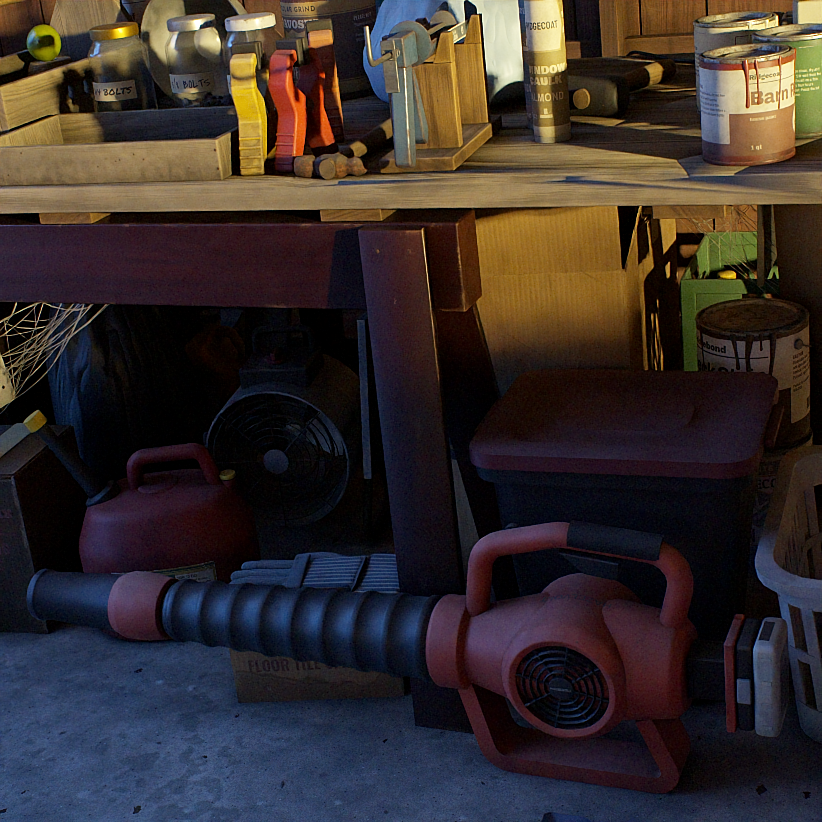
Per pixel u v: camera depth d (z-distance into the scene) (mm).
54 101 2343
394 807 1854
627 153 1872
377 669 1904
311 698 2103
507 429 1950
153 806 1910
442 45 1880
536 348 2211
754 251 3068
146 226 2050
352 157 1910
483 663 1817
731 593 1914
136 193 2020
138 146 2008
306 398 2431
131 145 2011
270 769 1958
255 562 2218
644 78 2231
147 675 2216
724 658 1711
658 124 2027
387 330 1915
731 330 2218
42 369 2885
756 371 2216
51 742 2075
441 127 1922
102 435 2602
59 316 2617
